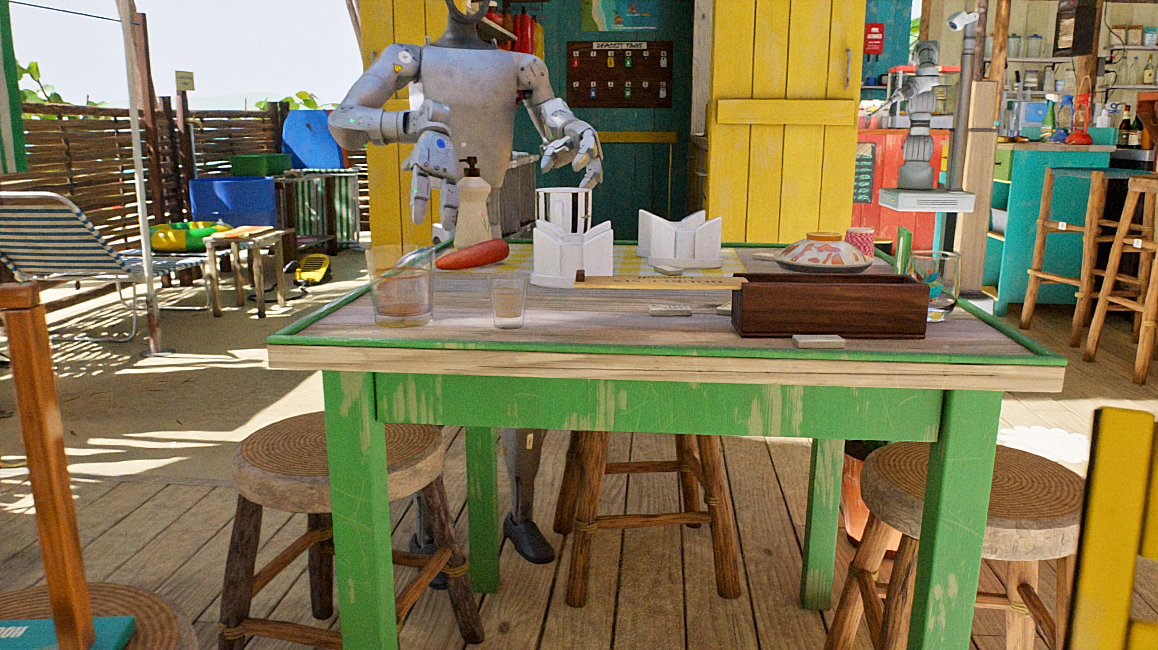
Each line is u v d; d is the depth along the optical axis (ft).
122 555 6.373
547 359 2.932
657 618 5.616
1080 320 12.453
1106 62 16.772
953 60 26.554
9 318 2.345
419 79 5.505
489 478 5.711
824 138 9.403
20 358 2.374
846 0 9.044
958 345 3.041
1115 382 10.810
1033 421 9.364
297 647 5.273
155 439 8.774
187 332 13.291
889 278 3.291
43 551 2.510
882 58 26.926
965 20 10.984
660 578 6.119
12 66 12.533
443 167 4.831
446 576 5.176
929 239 21.317
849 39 9.130
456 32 5.591
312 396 10.200
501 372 2.959
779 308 3.103
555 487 7.660
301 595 5.866
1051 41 26.137
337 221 21.379
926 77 10.547
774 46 9.240
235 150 20.022
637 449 8.567
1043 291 14.390
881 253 5.049
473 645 5.312
